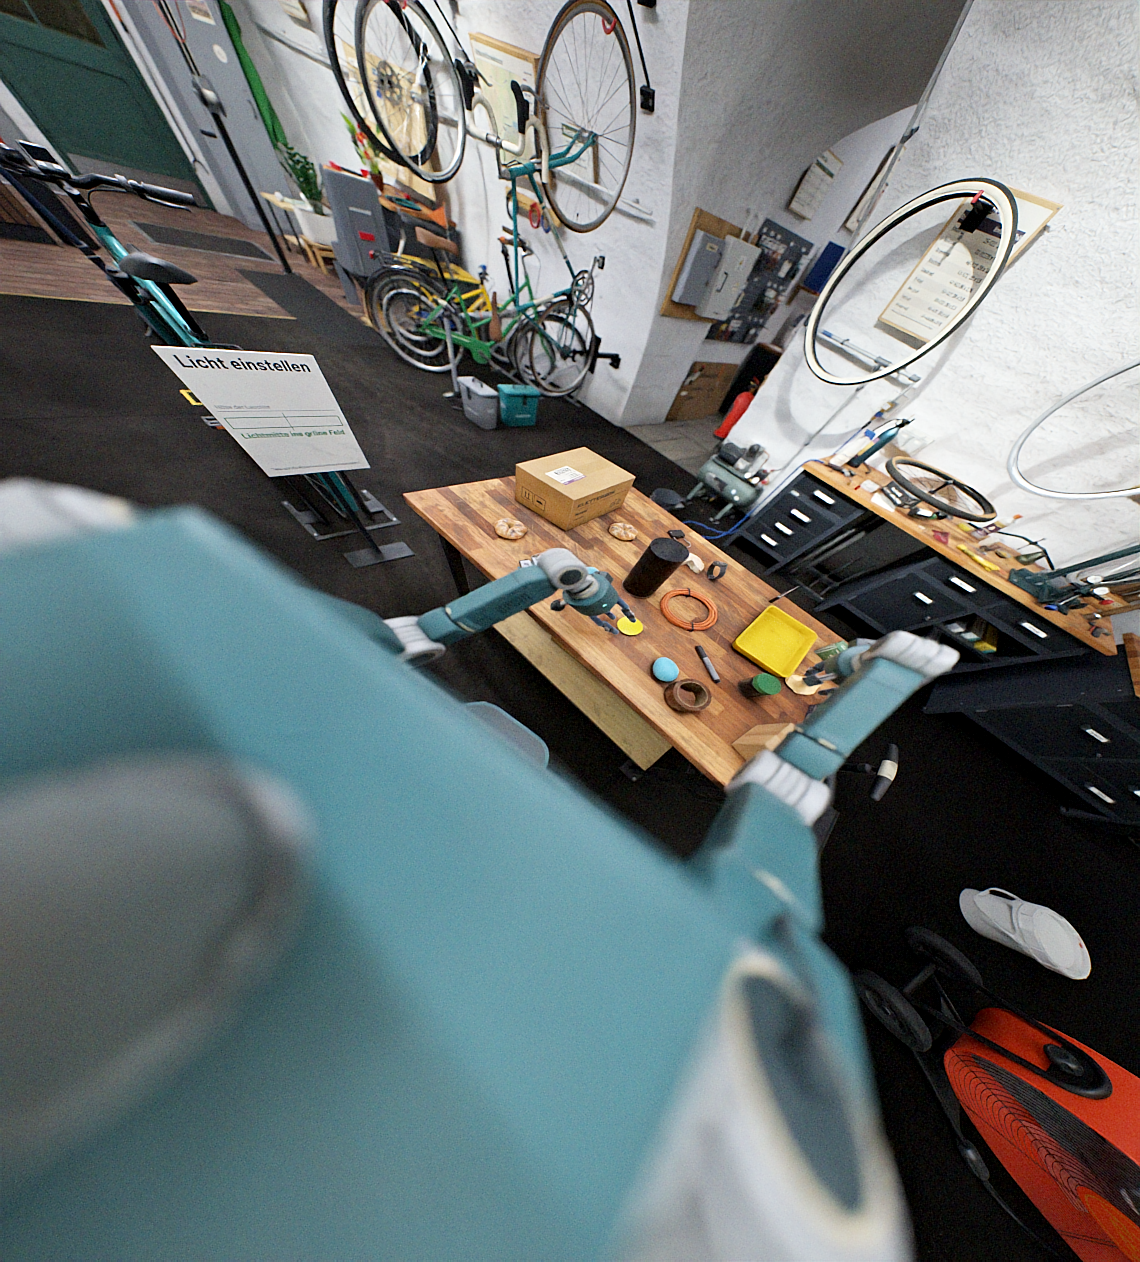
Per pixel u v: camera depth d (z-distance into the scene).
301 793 0.083
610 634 0.763
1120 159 0.979
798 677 0.829
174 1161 0.053
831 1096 0.103
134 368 1.920
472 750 0.099
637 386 2.879
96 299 2.188
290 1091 0.060
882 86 1.691
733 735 0.698
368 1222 0.055
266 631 0.103
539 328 2.178
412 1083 0.063
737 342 3.341
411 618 0.485
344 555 1.571
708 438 3.644
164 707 0.086
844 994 0.164
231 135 3.090
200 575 0.107
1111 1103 0.752
